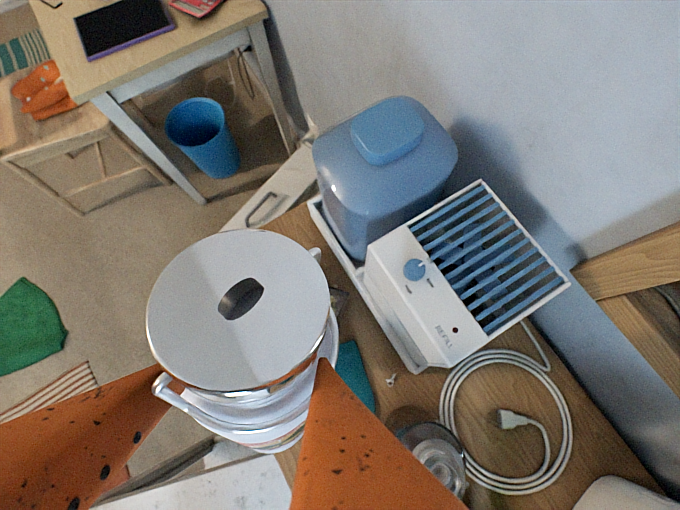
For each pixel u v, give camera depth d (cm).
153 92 182.0
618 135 30.5
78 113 122.7
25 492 6.7
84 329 143.7
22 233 159.0
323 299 11.4
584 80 30.6
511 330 57.3
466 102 45.9
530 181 43.0
